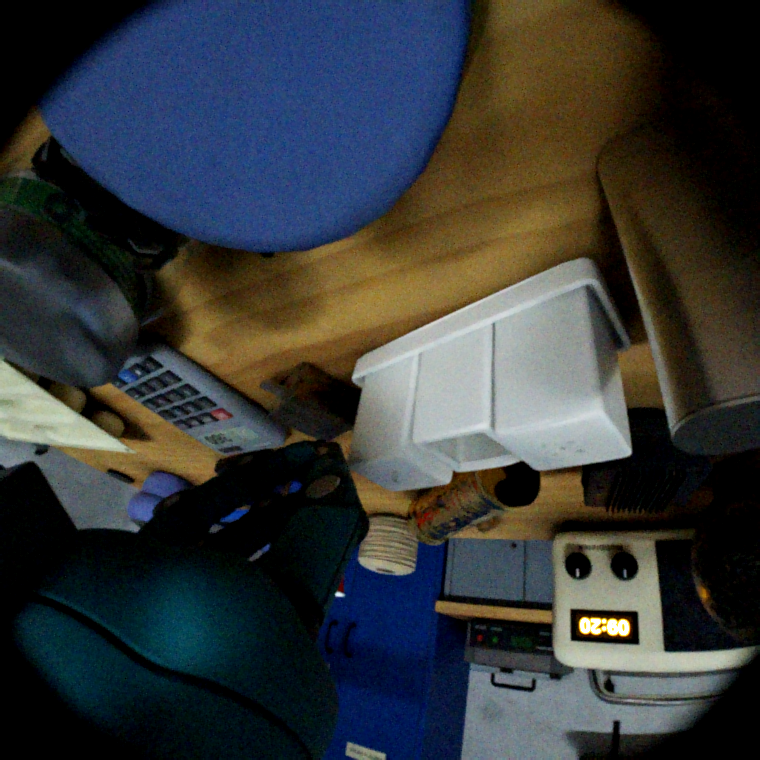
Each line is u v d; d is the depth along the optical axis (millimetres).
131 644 68
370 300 211
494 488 284
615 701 353
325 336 244
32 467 73
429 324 217
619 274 171
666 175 101
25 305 89
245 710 69
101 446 427
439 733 1316
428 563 1554
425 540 412
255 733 67
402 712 1286
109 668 63
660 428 231
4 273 80
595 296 176
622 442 146
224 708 67
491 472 290
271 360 276
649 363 214
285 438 355
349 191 53
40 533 71
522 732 1419
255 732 67
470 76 118
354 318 225
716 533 243
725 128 97
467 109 127
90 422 369
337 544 126
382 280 198
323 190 54
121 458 567
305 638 90
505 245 170
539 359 160
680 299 82
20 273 81
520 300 176
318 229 60
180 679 68
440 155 142
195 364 293
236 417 325
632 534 406
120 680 63
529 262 175
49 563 71
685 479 214
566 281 163
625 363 218
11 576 62
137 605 72
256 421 330
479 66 115
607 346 164
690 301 80
